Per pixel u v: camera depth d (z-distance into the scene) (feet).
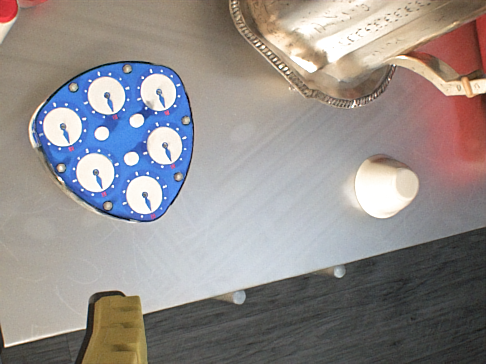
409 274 5.538
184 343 4.819
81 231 1.626
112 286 1.648
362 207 1.909
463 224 2.041
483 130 2.085
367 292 5.385
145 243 1.682
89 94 1.574
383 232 1.935
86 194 1.561
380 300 5.427
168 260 1.702
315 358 5.193
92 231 1.636
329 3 1.516
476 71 1.488
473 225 2.055
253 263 1.785
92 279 1.631
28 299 1.574
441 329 5.635
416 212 1.980
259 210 1.798
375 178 1.863
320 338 5.216
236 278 1.766
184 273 1.716
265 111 1.816
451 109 2.043
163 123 1.636
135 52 1.693
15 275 1.565
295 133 1.846
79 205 1.627
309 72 1.781
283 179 1.827
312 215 1.854
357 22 1.525
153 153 1.625
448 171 2.029
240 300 2.007
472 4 1.356
